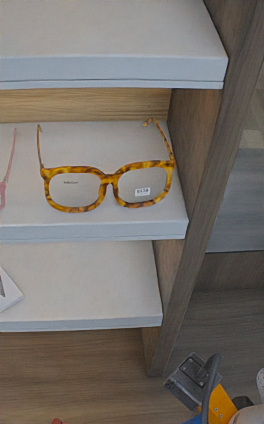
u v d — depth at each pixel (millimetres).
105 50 431
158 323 796
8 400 894
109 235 614
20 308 762
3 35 437
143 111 703
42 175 563
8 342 969
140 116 709
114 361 965
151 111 704
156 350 860
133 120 713
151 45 442
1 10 466
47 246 838
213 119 499
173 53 437
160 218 607
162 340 833
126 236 619
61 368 946
